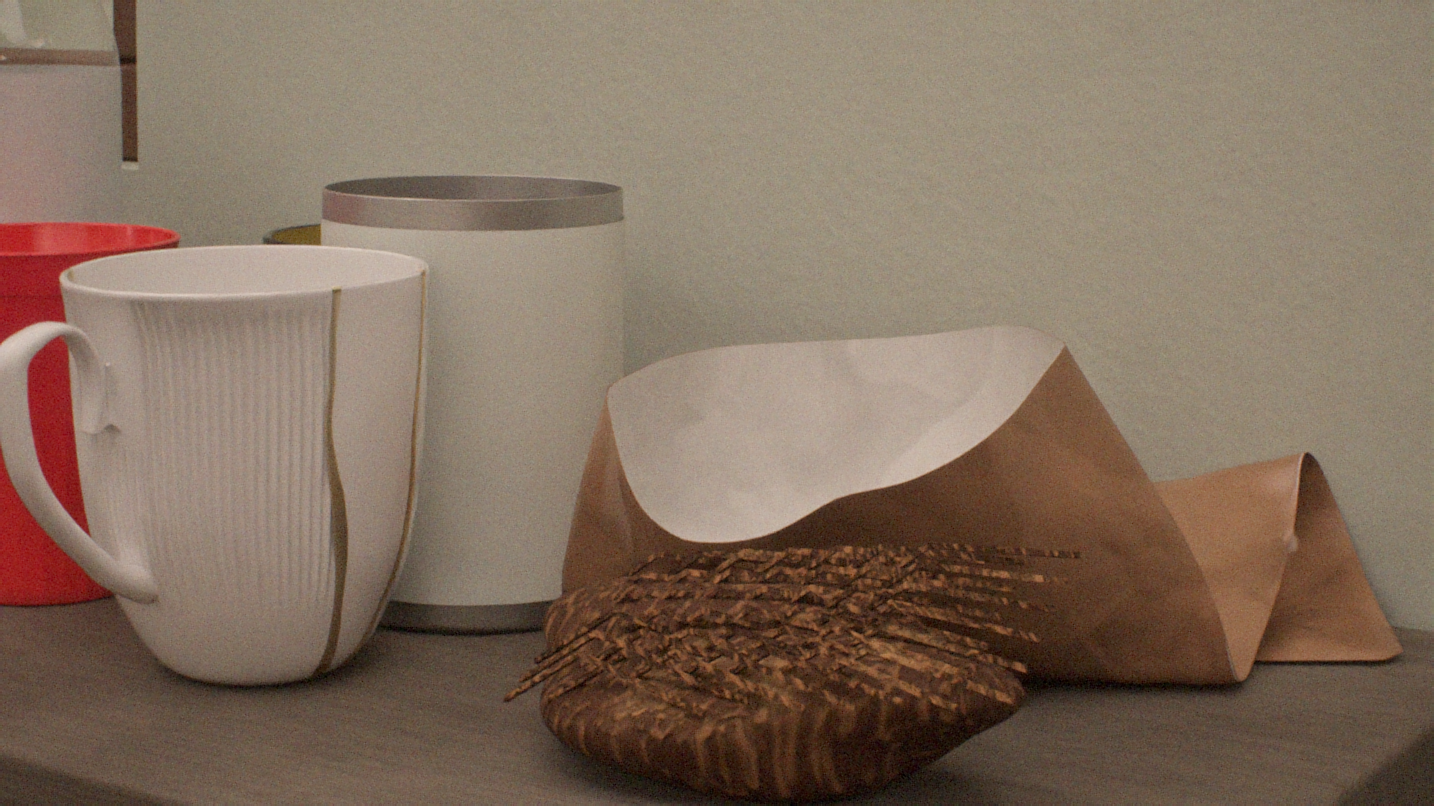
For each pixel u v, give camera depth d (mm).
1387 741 558
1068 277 700
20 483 541
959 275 718
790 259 748
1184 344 685
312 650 581
